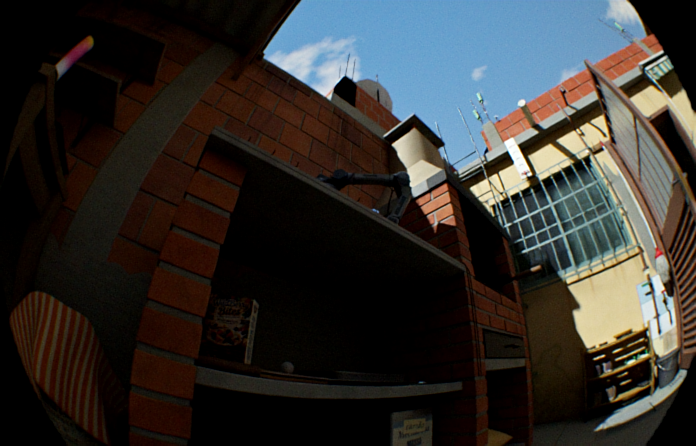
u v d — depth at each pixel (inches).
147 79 34.38
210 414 25.89
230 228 29.47
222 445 24.64
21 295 10.41
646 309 40.79
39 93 6.31
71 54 9.44
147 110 34.12
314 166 58.35
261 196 24.47
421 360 37.62
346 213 26.52
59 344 9.44
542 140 87.82
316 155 60.27
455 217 44.03
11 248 10.85
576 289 62.60
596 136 67.98
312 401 36.32
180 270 14.60
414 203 52.49
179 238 15.12
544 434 42.18
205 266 15.76
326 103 72.53
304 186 23.24
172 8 40.07
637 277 46.60
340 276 40.07
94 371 12.37
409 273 38.52
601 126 66.46
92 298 21.11
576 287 62.81
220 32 49.19
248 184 23.00
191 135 39.65
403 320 43.80
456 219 43.96
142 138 32.47
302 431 32.81
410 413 27.17
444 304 38.79
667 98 36.06
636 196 51.79
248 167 21.17
